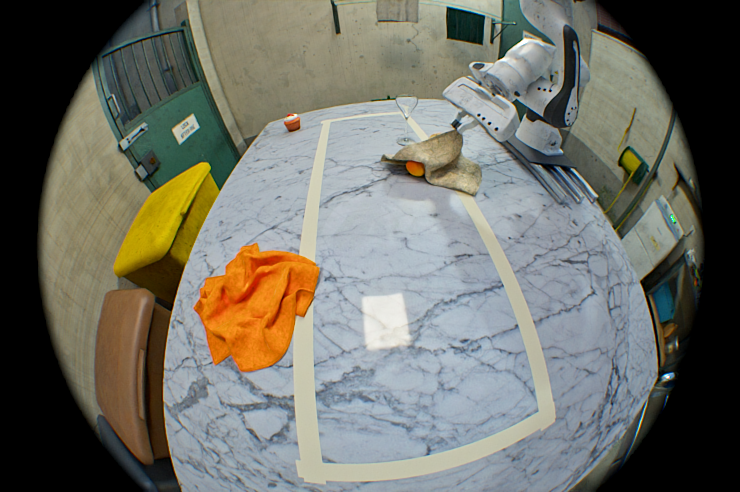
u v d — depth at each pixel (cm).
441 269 31.6
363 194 43.6
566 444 9.7
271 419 19.4
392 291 30.2
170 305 77.4
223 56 91.9
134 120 41.2
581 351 18.8
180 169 91.7
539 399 16.9
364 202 42.0
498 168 47.3
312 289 30.7
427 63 129.4
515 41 91.1
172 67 71.8
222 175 142.2
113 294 26.5
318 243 36.7
